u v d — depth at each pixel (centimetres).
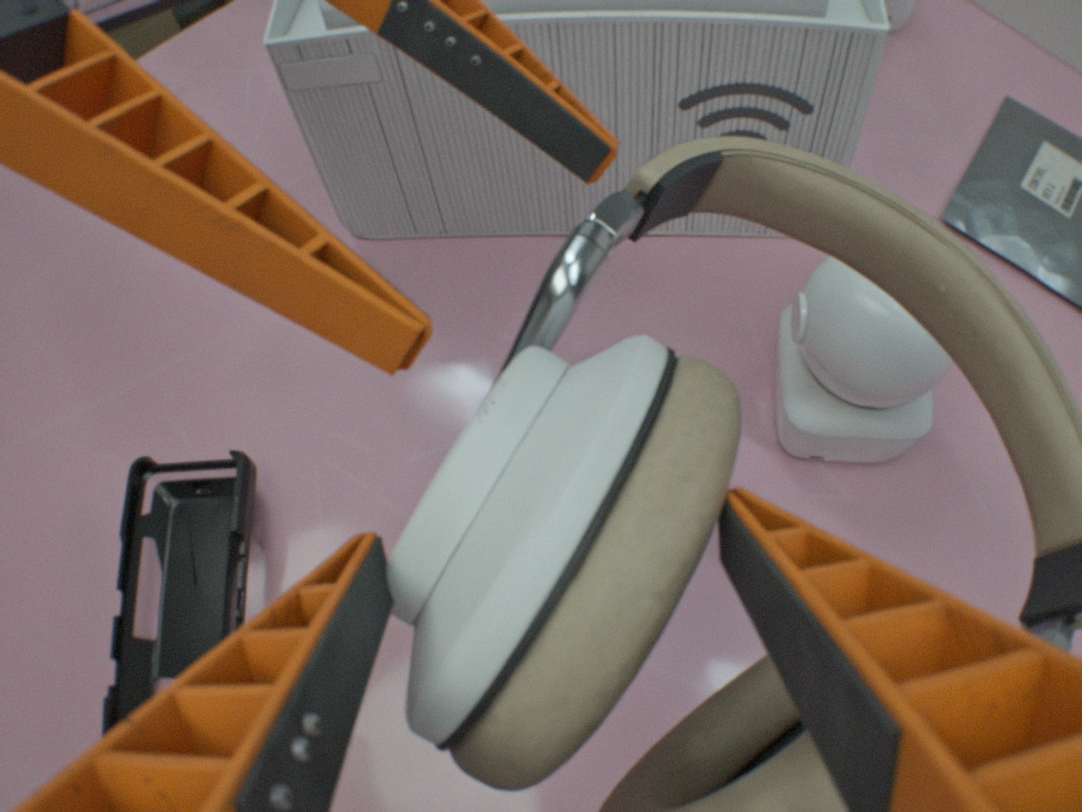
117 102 14.0
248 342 50.8
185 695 8.5
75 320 53.6
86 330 53.0
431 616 13.5
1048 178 49.4
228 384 49.4
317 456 46.3
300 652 9.4
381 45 38.6
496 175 47.6
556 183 48.0
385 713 38.8
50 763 37.8
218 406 48.6
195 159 13.4
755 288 49.4
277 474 46.0
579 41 38.0
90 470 47.2
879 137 55.2
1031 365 19.4
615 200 19.1
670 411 13.6
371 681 39.7
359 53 39.0
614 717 37.9
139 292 54.1
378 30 21.1
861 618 8.5
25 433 49.2
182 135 13.7
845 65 37.5
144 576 43.4
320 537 43.8
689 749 17.2
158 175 12.4
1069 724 6.4
